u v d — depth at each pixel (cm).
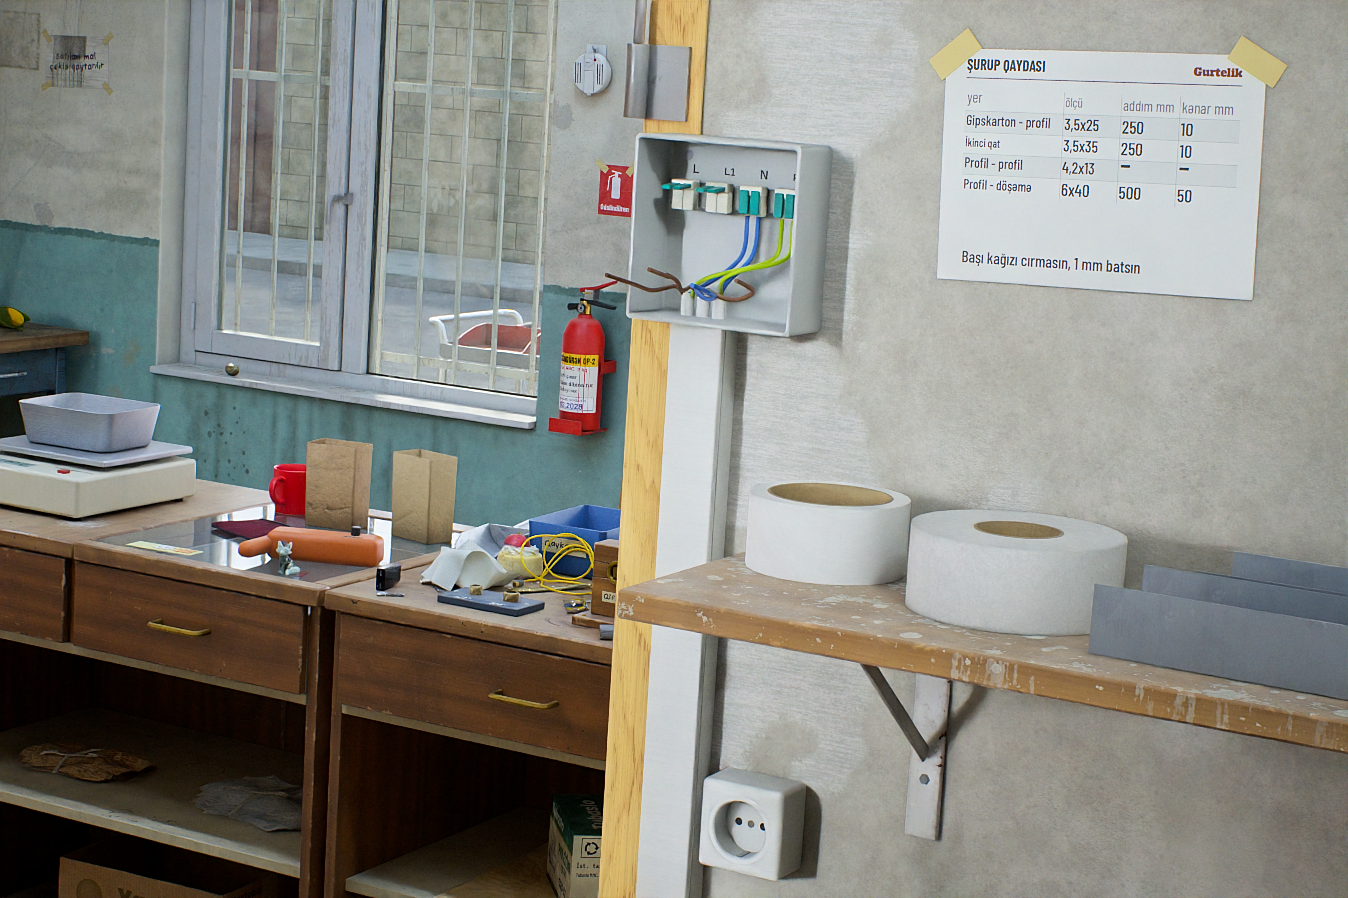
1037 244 168.7
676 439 180.5
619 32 682.0
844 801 180.0
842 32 173.9
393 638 414.1
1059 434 169.4
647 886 185.5
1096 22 165.3
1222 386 163.8
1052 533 159.8
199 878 493.1
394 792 439.0
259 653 427.7
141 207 766.2
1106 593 148.3
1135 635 147.7
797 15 175.4
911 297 173.5
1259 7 160.2
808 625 152.7
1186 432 165.3
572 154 692.8
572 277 696.9
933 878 177.3
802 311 174.1
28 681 507.1
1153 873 169.5
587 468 700.9
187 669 435.5
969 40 169.4
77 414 471.7
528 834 458.9
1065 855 172.4
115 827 453.2
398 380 740.4
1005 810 174.1
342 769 425.1
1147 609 147.2
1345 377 160.0
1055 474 169.9
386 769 436.1
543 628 402.6
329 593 419.0
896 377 174.7
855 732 179.0
